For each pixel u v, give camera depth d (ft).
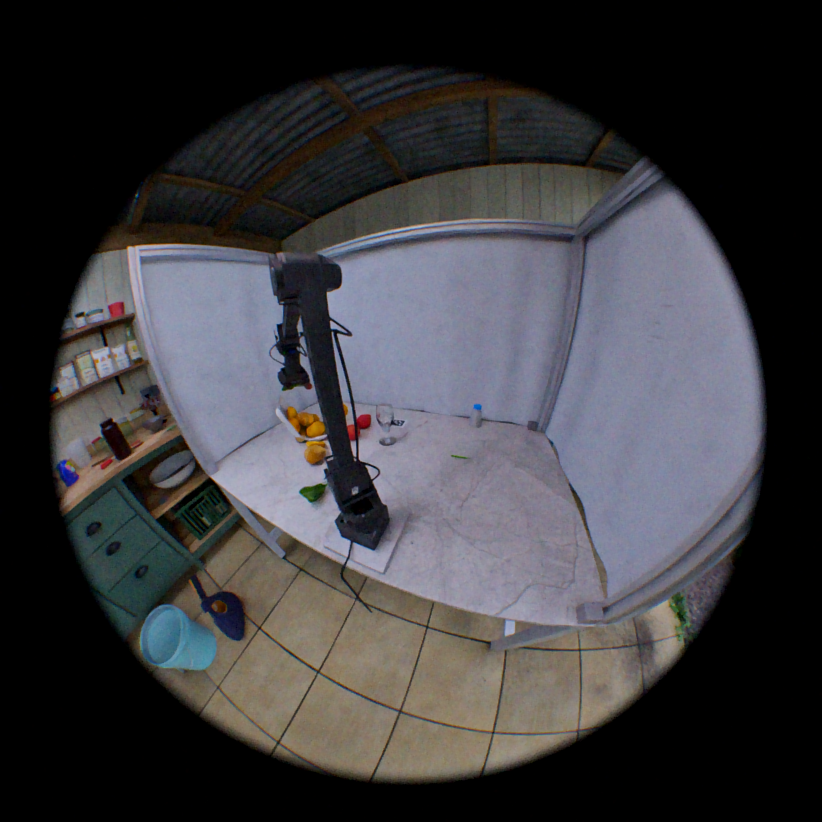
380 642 2.159
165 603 1.763
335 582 2.979
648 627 1.336
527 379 2.624
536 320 2.221
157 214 1.399
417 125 1.603
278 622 2.227
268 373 2.885
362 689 1.544
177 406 1.577
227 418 2.338
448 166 2.761
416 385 3.321
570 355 2.074
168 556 2.018
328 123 1.326
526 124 1.241
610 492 1.145
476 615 2.452
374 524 1.260
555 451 5.309
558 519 1.432
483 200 2.999
